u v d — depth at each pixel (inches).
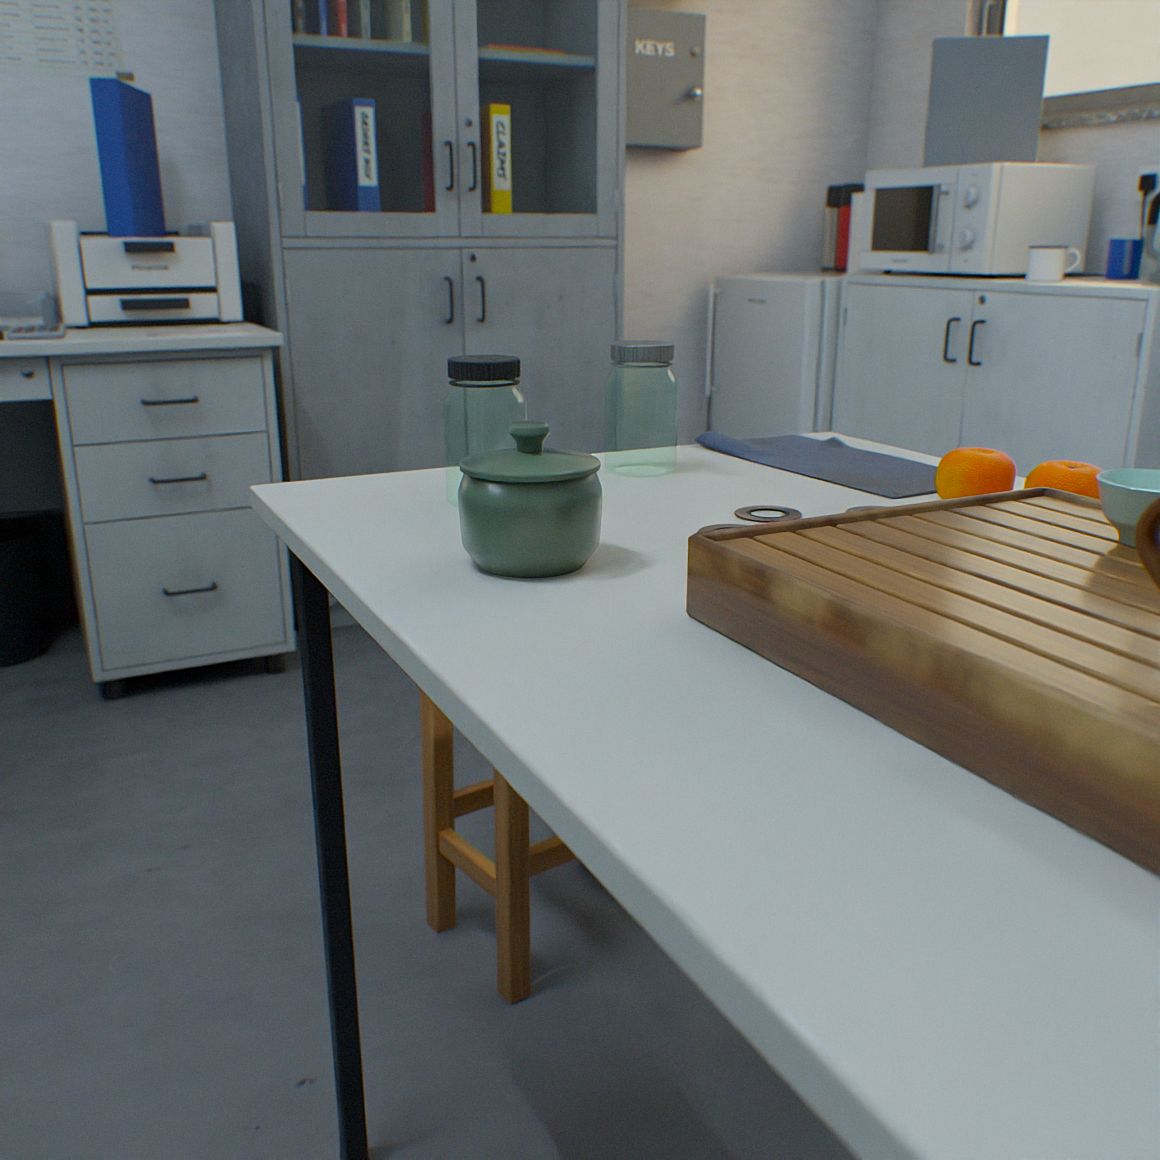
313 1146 48.31
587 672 22.62
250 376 91.25
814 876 15.44
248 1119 49.78
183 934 62.92
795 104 138.96
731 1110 50.32
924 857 15.91
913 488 38.68
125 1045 54.30
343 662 102.92
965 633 19.53
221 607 95.20
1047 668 17.96
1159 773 15.14
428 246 105.07
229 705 93.50
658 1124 49.53
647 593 27.61
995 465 35.38
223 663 102.64
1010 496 29.49
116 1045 54.30
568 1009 56.87
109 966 60.16
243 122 102.48
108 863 70.00
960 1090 11.58
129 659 92.89
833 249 140.28
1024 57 111.36
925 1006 12.84
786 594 22.26
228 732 88.43
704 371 143.29
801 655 22.09
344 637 109.30
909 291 114.24
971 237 107.83
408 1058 53.47
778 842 16.30
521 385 113.05
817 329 124.80
